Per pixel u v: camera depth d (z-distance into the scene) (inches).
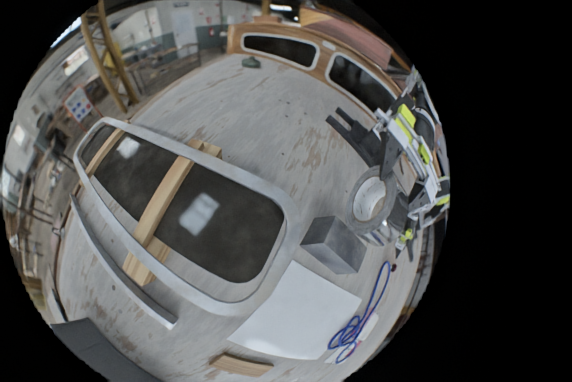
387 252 8.61
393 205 3.14
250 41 190.89
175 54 124.57
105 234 11.04
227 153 14.28
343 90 21.36
